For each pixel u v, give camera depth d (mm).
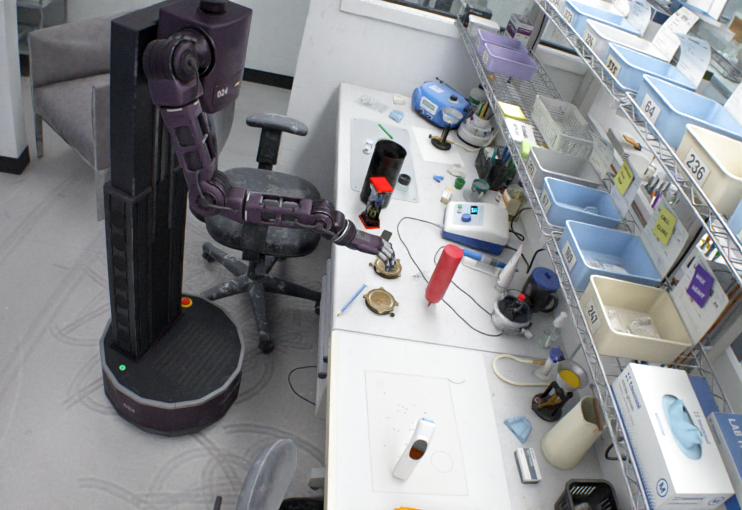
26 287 2308
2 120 2584
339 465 1177
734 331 1439
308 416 2225
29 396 1960
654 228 1179
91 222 2687
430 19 2330
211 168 1264
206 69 1210
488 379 1457
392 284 1629
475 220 1817
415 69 2494
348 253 1679
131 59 1244
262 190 2278
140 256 1655
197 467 1954
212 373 1967
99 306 2345
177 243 1846
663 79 1058
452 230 1804
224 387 1940
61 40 2576
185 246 2730
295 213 1320
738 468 797
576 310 1552
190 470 1939
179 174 1661
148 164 1490
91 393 2047
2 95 2495
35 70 2591
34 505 1686
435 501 1166
